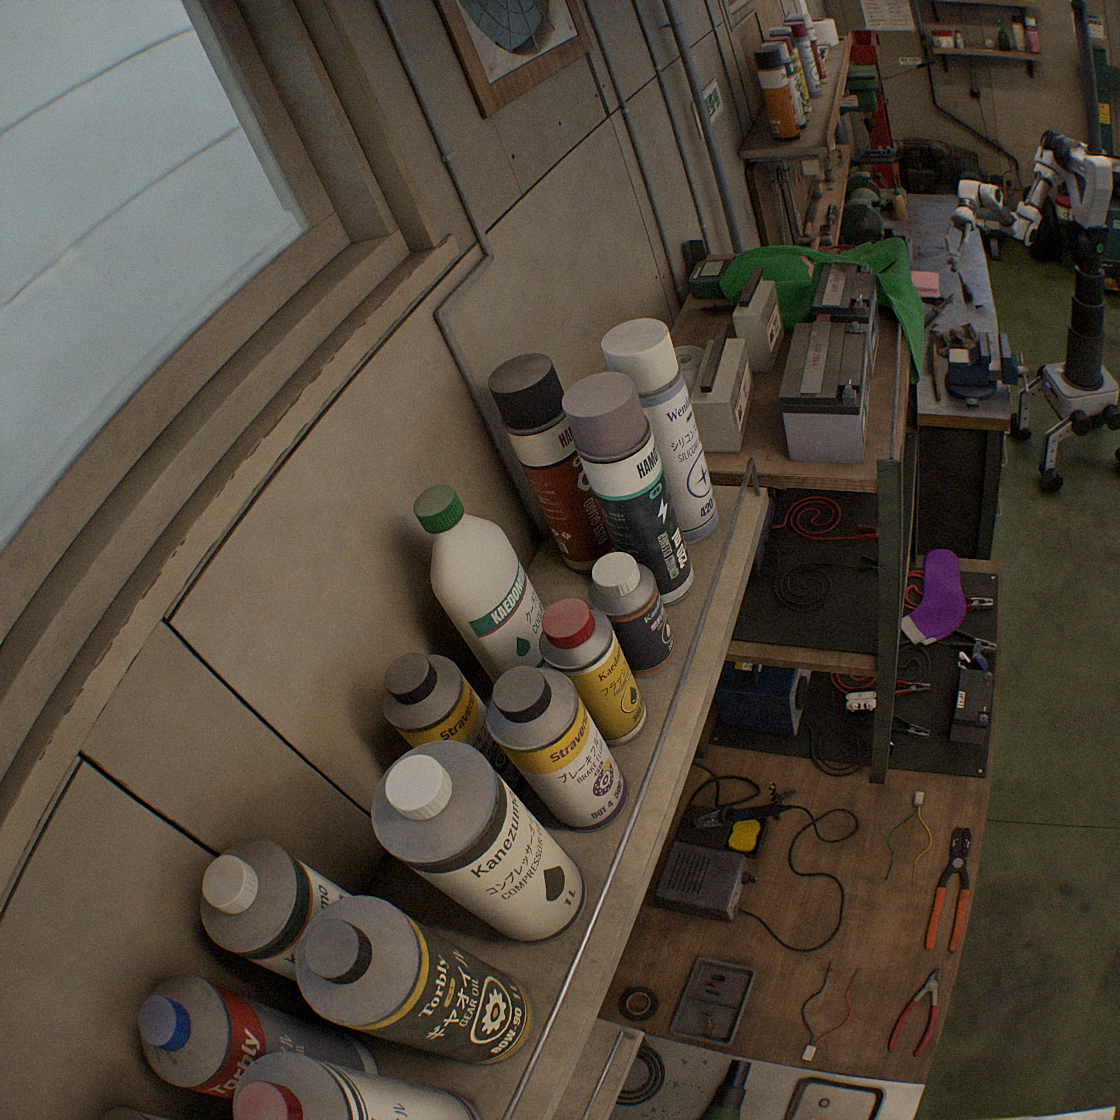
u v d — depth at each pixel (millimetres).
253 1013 410
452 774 452
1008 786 1929
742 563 763
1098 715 1939
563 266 881
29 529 418
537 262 827
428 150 635
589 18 882
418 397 669
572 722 520
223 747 493
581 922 562
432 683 560
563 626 578
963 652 1395
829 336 823
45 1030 329
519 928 525
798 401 770
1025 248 3776
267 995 524
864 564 1166
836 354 796
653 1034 1099
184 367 526
